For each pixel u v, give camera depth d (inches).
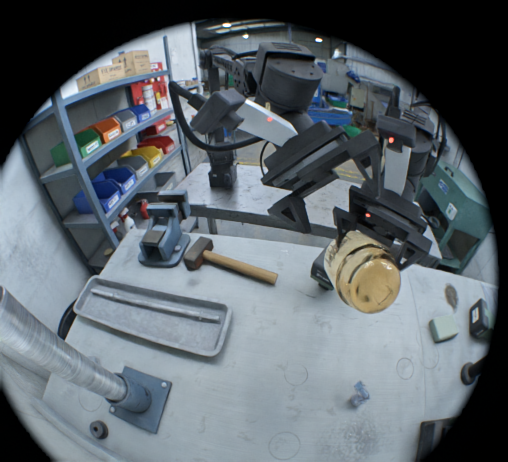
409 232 7.71
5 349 25.87
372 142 5.80
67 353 8.66
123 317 22.50
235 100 5.07
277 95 6.80
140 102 52.11
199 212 33.20
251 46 468.43
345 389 16.82
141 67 33.44
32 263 33.65
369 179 6.86
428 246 7.22
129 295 24.27
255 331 21.10
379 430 13.81
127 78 28.86
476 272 48.71
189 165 93.62
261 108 6.43
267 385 17.86
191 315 22.38
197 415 16.46
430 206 73.79
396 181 7.86
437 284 22.41
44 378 36.25
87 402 16.57
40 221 34.04
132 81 30.61
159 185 70.91
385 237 9.75
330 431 14.69
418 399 14.61
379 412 14.87
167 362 19.52
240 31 419.63
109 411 15.94
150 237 25.01
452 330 17.13
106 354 19.94
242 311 22.50
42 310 37.32
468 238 53.72
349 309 21.71
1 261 25.28
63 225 39.95
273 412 16.34
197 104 5.52
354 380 17.20
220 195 33.64
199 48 478.48
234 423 15.95
